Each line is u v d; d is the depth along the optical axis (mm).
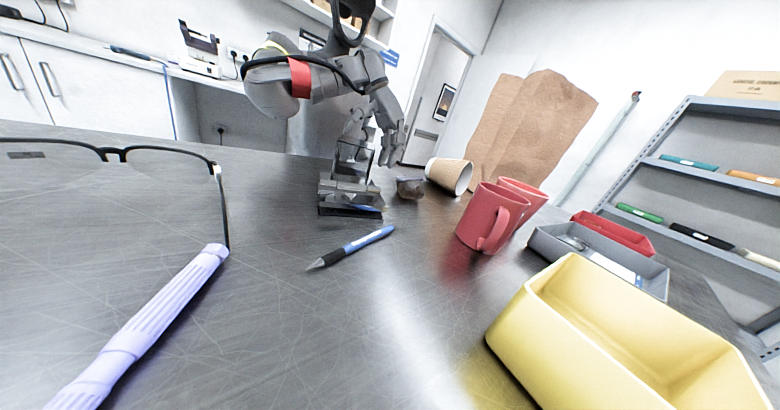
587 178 1856
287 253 195
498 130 585
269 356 121
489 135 610
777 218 1186
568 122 553
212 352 115
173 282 126
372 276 201
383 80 377
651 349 193
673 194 1478
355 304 168
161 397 95
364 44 1865
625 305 206
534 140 549
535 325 139
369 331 152
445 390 132
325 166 447
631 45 1634
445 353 154
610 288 215
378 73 372
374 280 197
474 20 2391
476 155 642
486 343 172
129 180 220
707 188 1368
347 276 192
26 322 103
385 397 120
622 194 1682
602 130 1774
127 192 203
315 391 113
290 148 1717
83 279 127
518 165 577
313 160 459
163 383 99
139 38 1242
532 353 141
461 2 2199
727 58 1306
